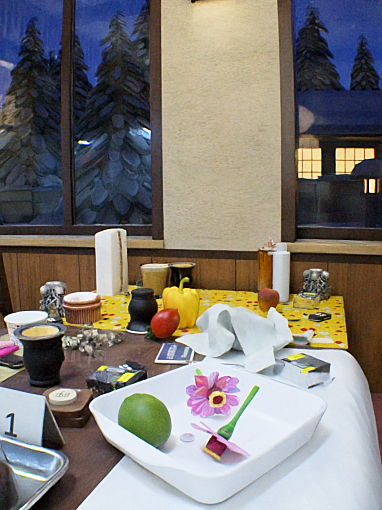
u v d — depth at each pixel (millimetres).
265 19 1305
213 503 412
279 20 1293
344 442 522
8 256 1748
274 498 425
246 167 1402
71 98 1666
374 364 1367
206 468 475
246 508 412
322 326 1030
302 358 772
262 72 1338
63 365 807
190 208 1480
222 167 1426
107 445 535
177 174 1476
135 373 694
